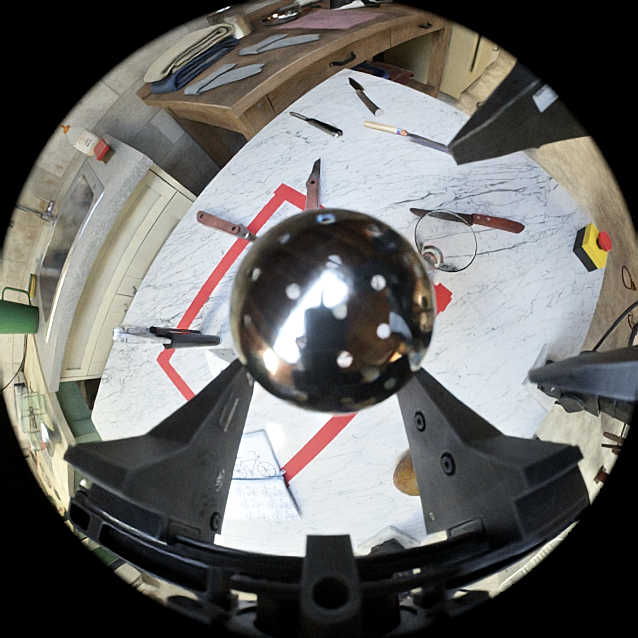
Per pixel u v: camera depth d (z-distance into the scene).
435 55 0.718
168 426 0.057
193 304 0.421
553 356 0.280
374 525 0.328
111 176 0.387
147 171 0.428
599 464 0.692
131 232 0.513
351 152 0.387
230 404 0.077
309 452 0.361
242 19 0.354
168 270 0.441
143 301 0.451
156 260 0.452
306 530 0.349
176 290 0.432
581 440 0.792
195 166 1.005
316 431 0.362
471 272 0.335
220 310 0.408
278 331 0.051
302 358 0.051
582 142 0.835
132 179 0.381
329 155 0.394
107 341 0.630
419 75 1.070
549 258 0.303
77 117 0.313
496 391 0.312
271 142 0.422
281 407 0.375
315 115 0.410
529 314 0.309
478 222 0.328
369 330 0.051
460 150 0.053
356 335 0.051
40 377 0.465
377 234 0.053
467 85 0.967
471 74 0.856
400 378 0.055
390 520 0.323
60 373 0.438
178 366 0.419
